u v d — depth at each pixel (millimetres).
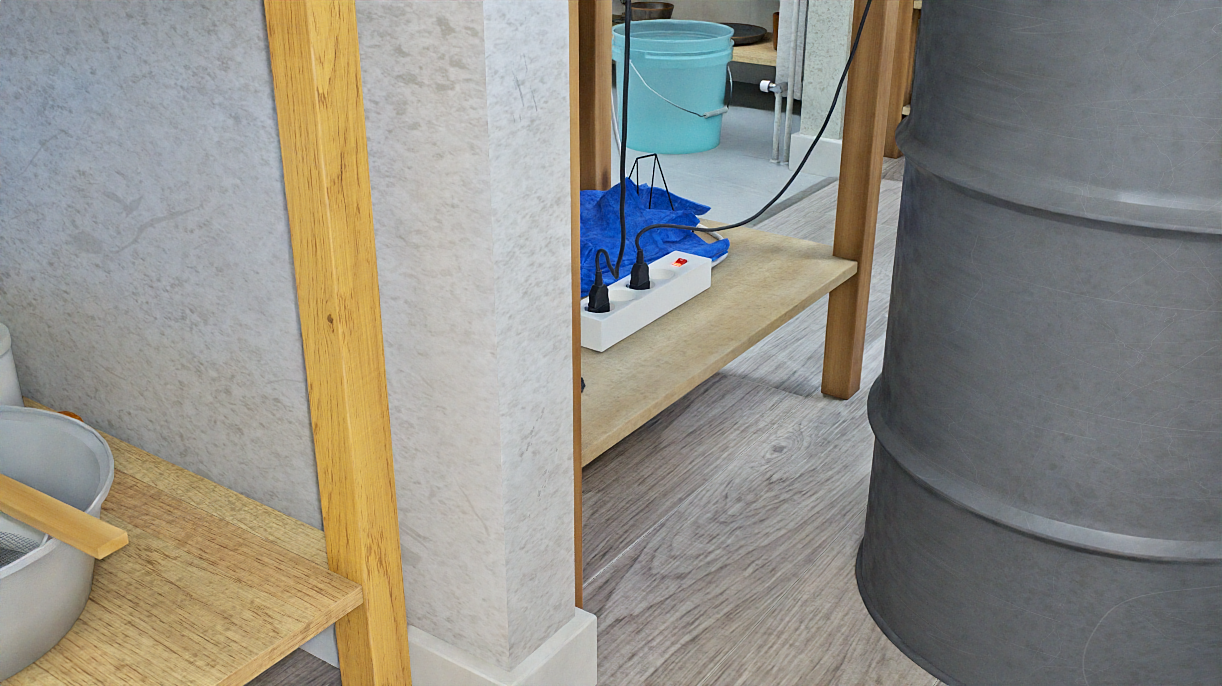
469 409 989
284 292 1076
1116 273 961
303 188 877
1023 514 1076
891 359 1210
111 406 1324
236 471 1224
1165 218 922
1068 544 1054
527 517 1042
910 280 1144
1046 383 1025
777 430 1681
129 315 1238
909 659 1234
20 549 1045
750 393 1786
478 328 950
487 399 972
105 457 986
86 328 1296
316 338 929
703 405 1750
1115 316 974
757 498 1517
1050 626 1106
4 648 880
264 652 932
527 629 1088
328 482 986
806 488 1540
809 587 1346
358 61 859
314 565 1036
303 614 973
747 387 1804
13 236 1317
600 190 1905
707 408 1742
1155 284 952
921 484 1162
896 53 2864
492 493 1009
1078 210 948
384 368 962
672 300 1501
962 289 1065
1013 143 982
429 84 890
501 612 1057
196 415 1231
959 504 1112
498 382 958
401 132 923
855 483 1551
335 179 868
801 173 2840
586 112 1852
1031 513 1072
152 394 1266
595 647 1173
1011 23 957
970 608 1152
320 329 922
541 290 977
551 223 966
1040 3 931
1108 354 988
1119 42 899
